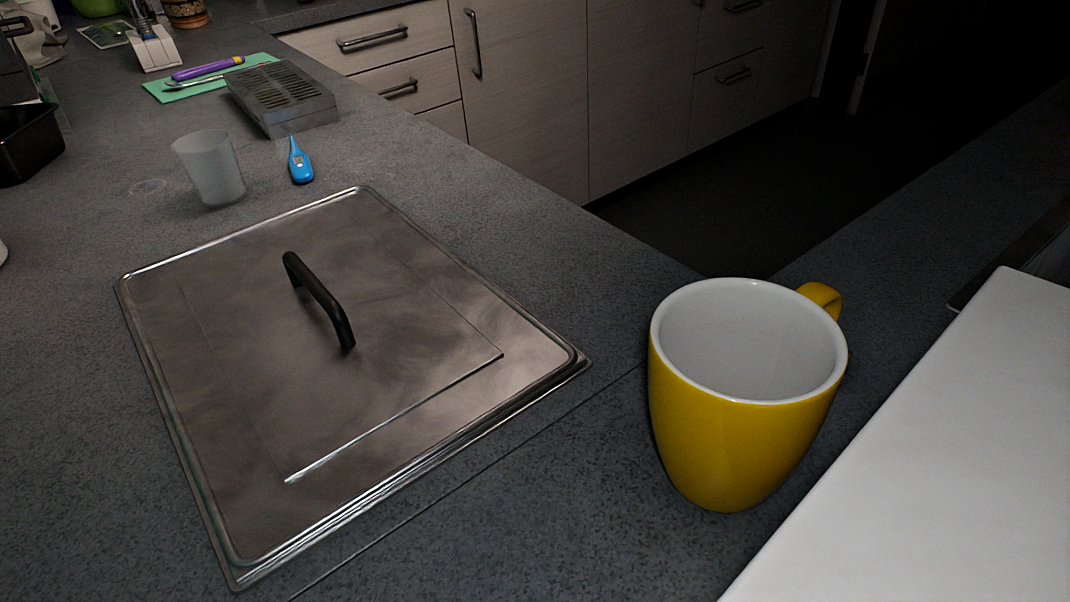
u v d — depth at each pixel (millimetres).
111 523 349
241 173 637
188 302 495
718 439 269
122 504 358
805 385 311
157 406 418
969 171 591
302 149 733
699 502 322
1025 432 214
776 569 182
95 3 1327
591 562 312
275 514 339
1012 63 3218
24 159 707
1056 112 678
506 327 449
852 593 176
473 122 1709
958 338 252
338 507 337
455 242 553
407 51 1491
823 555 185
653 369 286
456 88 1624
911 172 2406
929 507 195
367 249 539
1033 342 247
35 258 579
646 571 307
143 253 573
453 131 1682
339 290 494
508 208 594
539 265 517
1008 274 281
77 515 354
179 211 632
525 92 1773
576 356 418
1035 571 177
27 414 420
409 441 373
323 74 947
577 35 1793
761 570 182
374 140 740
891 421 222
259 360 435
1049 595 172
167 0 1190
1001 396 227
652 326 290
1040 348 244
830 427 368
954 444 212
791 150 2616
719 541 317
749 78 2431
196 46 1119
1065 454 206
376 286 495
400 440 374
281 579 316
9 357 468
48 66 1080
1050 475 201
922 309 443
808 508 197
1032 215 527
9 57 771
